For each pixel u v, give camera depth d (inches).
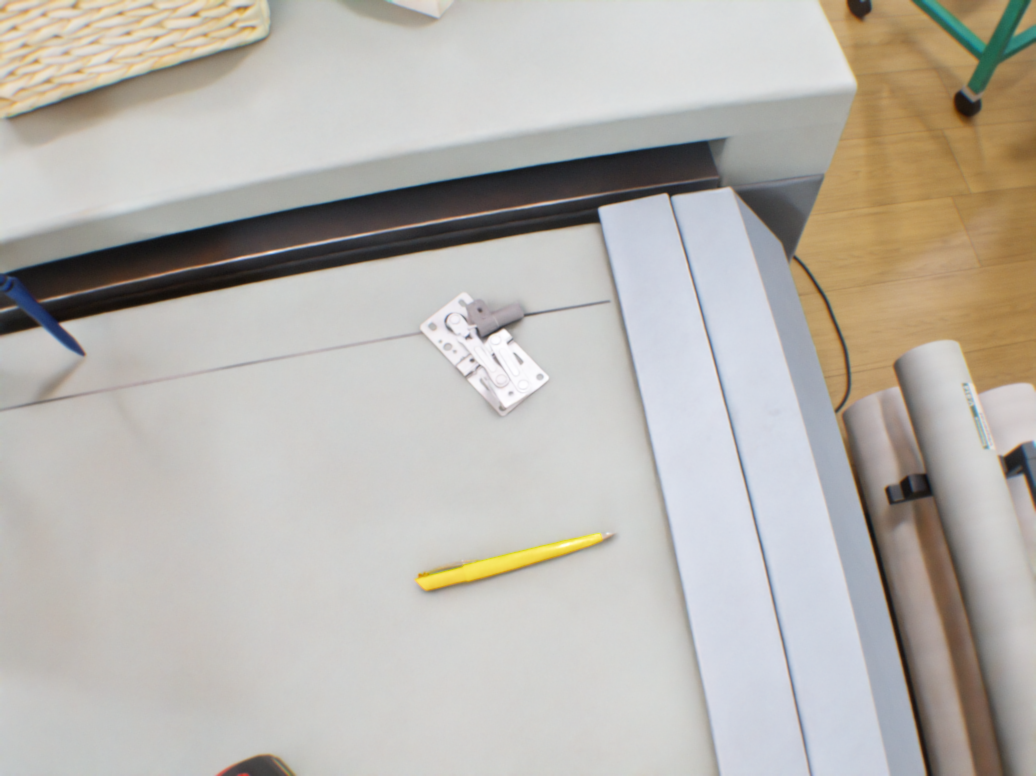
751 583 22.26
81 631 23.66
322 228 28.07
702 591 22.40
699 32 25.31
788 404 23.98
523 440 25.02
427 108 24.80
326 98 25.24
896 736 21.74
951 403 50.25
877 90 79.48
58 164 25.20
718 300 25.30
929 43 81.54
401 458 25.06
